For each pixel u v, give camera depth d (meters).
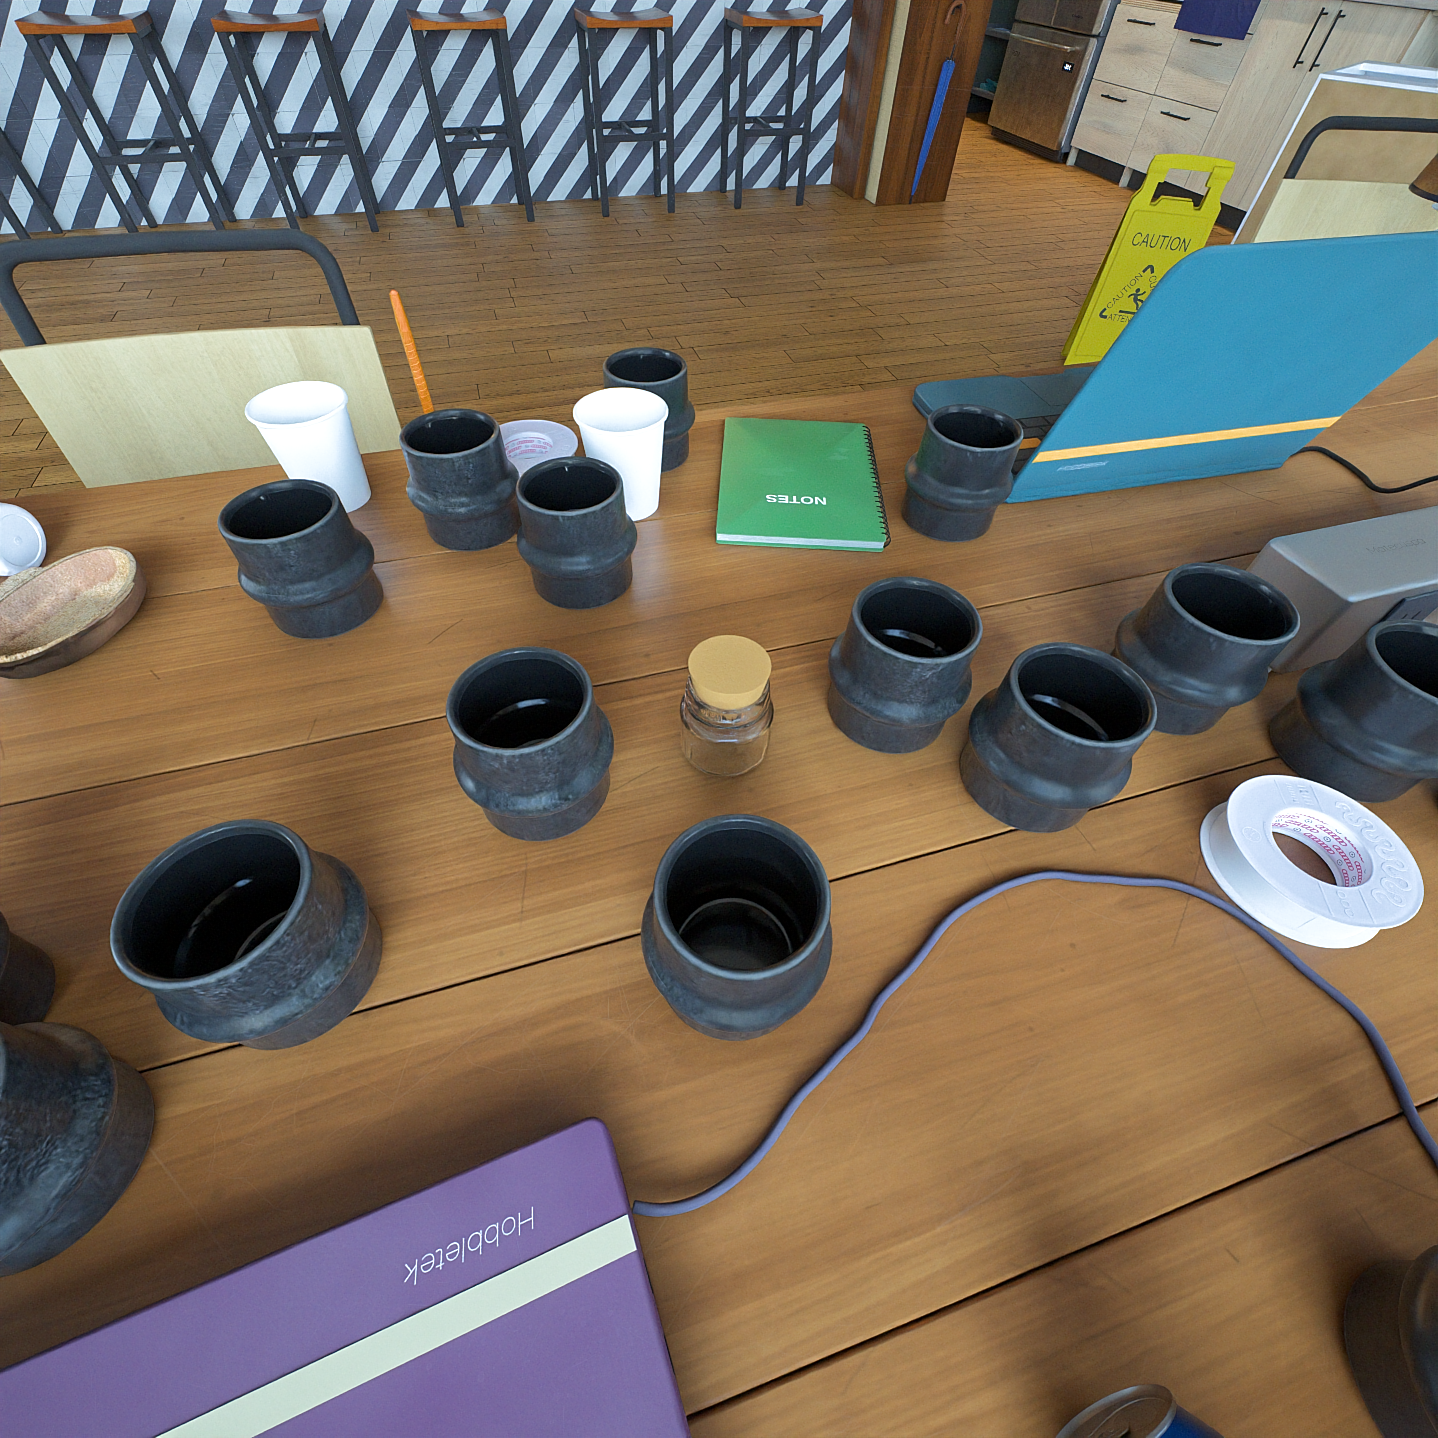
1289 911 0.375
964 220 3.737
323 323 2.705
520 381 2.417
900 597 0.445
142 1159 0.302
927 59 3.436
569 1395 0.241
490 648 0.515
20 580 0.508
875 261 3.286
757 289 3.024
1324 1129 0.321
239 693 0.482
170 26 2.985
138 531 0.599
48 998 0.344
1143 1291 0.282
